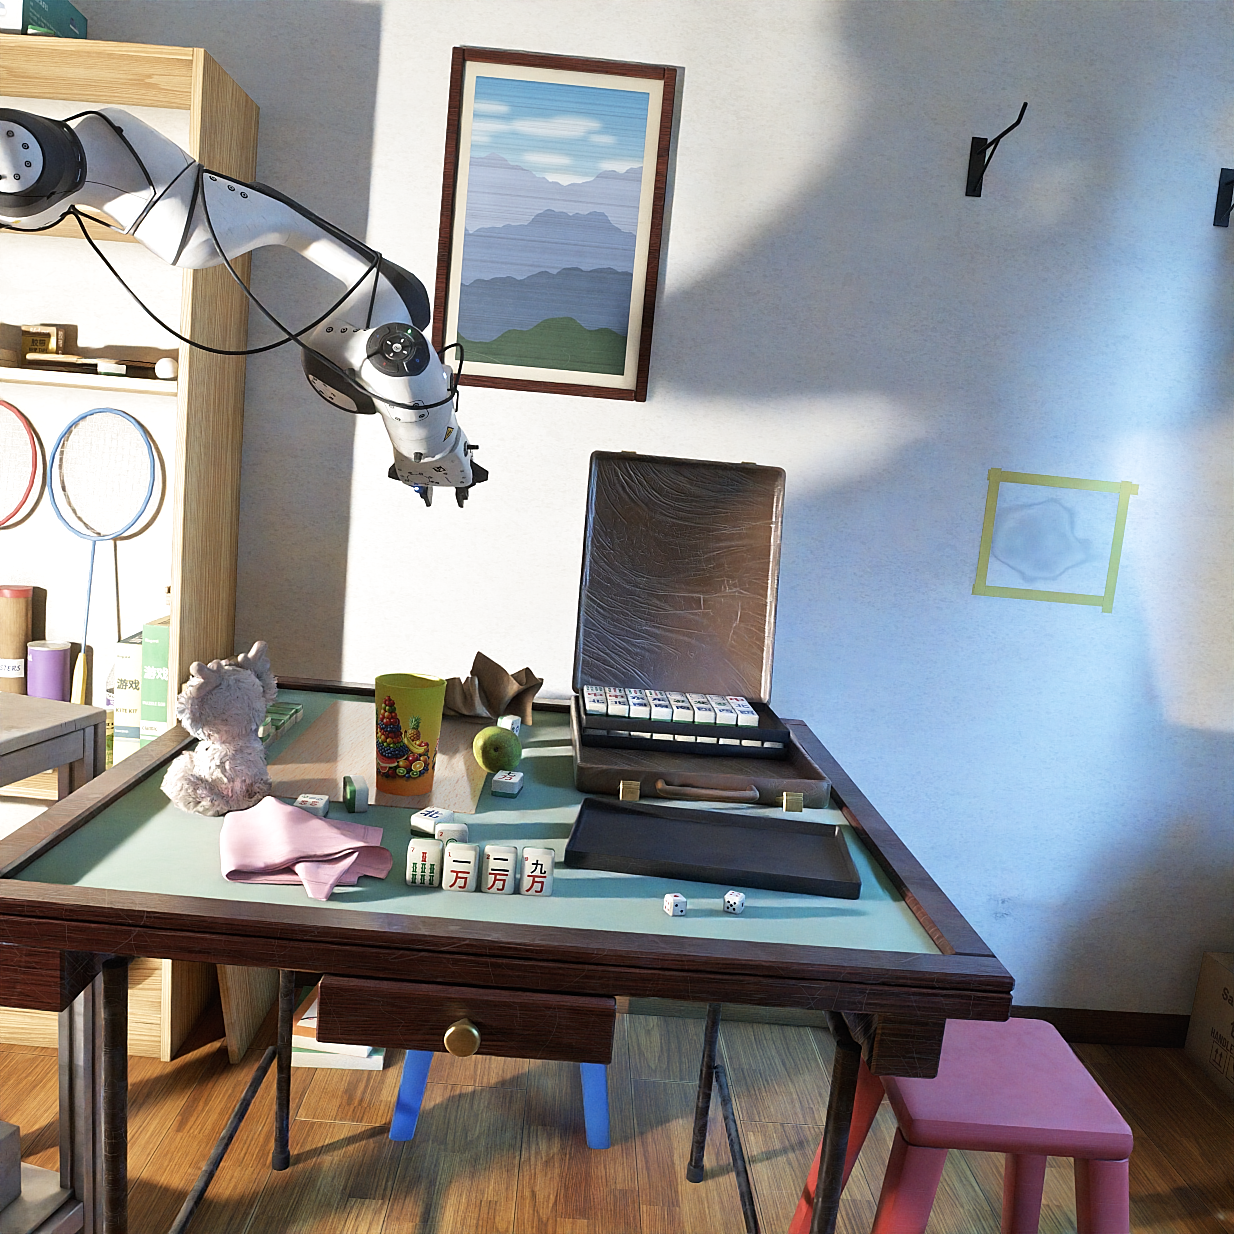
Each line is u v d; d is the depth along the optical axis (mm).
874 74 2011
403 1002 844
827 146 2029
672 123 2018
